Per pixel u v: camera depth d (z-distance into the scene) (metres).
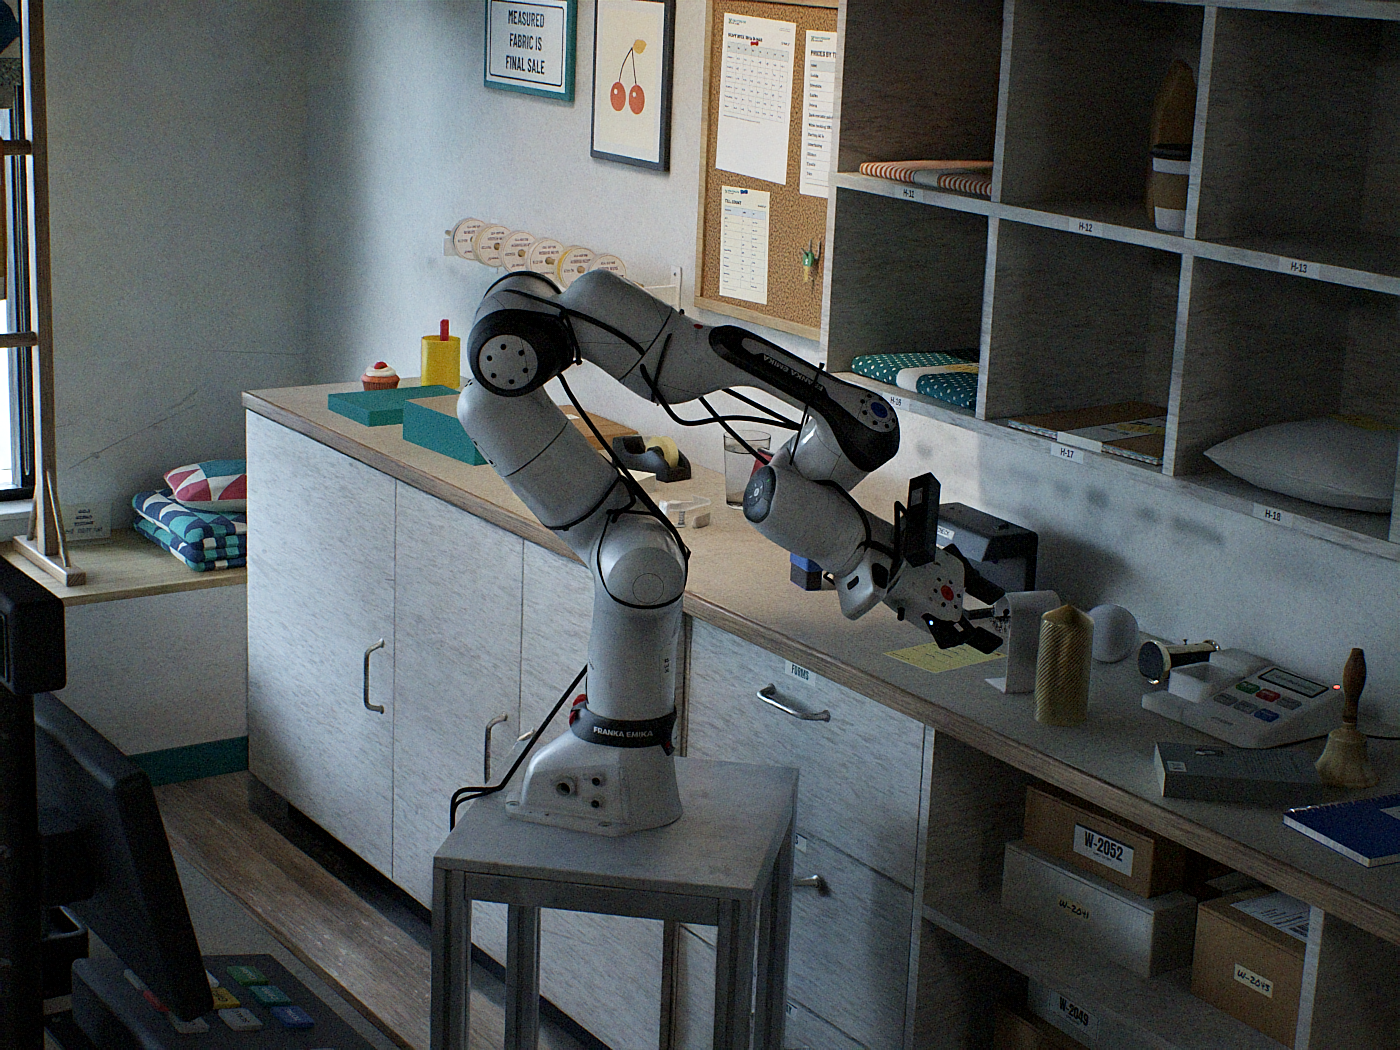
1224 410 2.898
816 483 2.811
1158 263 3.252
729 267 4.095
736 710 3.419
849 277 3.409
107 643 4.964
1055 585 3.514
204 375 5.454
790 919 3.247
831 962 3.292
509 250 4.501
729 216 4.078
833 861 3.262
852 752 3.199
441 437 4.243
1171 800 2.718
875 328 3.458
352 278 5.342
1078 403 3.240
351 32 5.213
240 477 5.192
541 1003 4.130
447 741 4.143
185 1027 1.949
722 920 2.815
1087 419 3.120
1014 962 2.966
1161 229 2.880
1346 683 2.783
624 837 2.938
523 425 2.828
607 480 2.889
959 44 3.423
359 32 5.181
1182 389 2.848
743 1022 2.843
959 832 3.115
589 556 2.942
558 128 4.538
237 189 5.395
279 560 4.656
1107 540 3.412
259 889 4.594
